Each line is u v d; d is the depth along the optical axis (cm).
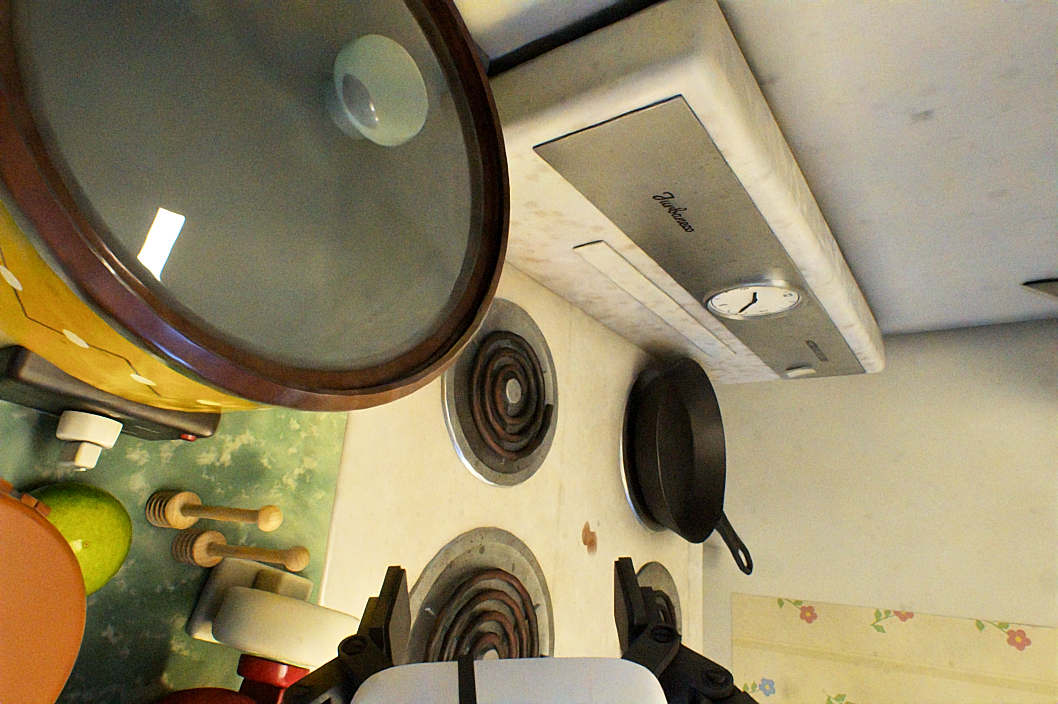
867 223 71.2
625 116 44.2
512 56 51.1
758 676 100.9
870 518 98.2
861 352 88.4
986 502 90.6
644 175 50.8
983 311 91.8
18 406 32.2
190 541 36.5
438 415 57.6
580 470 76.4
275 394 23.6
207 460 39.6
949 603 89.8
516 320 68.6
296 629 34.5
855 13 44.6
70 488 30.2
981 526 90.1
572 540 73.4
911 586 92.9
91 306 19.9
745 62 46.3
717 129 45.1
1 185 18.1
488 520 61.7
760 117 48.3
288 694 21.6
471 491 60.1
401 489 53.0
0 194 18.4
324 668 22.8
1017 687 83.3
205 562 36.3
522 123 47.4
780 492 106.8
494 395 62.9
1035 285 81.0
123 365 24.0
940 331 99.8
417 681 20.4
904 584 93.4
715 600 107.9
